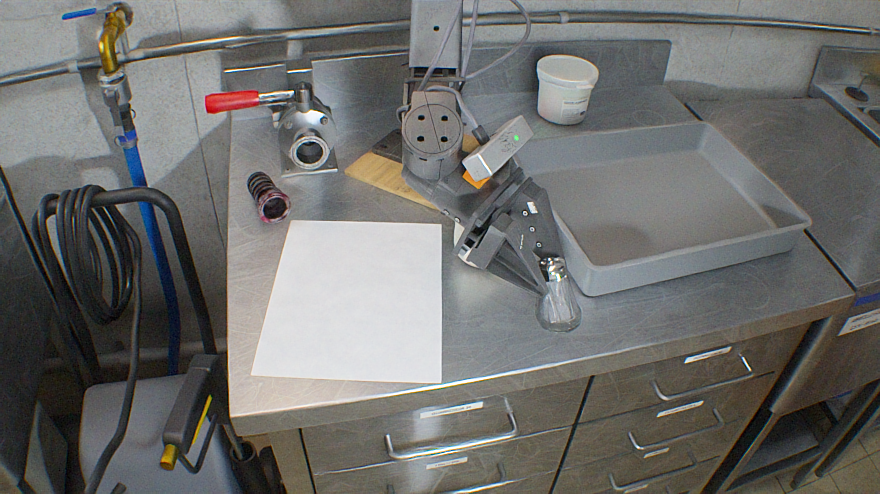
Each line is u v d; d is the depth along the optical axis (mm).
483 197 676
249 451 1105
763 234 834
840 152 1154
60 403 1563
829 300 823
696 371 866
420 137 623
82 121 1086
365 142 1080
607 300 816
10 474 867
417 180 696
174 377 1119
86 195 913
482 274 847
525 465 921
